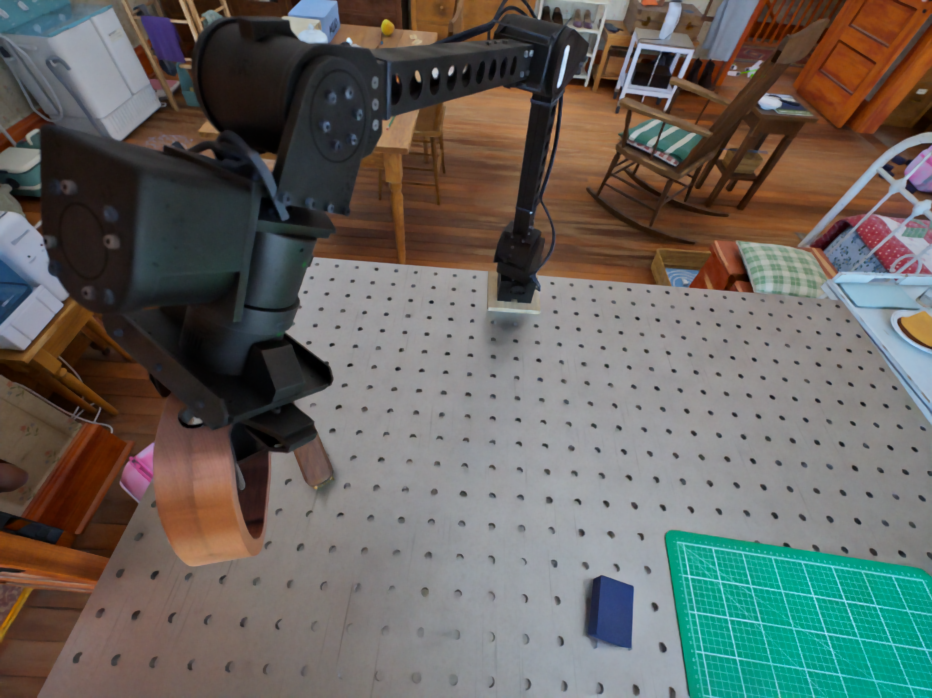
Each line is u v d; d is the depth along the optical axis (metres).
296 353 0.302
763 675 0.568
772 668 0.573
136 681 0.524
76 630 0.551
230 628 0.563
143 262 0.156
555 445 0.761
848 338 0.980
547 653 0.569
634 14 3.461
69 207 0.160
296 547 0.629
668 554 0.656
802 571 0.653
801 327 0.993
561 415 0.801
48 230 0.168
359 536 0.645
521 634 0.580
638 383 0.860
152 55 2.819
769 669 0.572
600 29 3.566
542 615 0.596
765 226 2.678
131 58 2.787
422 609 0.591
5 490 0.542
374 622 0.578
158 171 0.149
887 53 3.298
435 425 0.770
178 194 0.157
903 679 0.575
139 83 2.868
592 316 0.970
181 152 0.196
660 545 0.666
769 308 1.026
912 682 0.574
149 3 2.832
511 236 0.804
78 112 2.571
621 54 3.774
